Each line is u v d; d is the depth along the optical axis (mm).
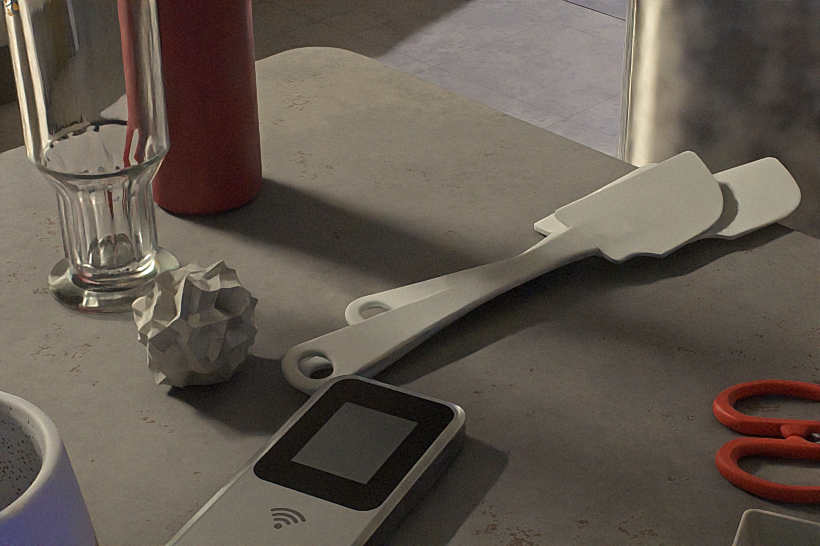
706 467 567
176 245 711
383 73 876
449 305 643
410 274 687
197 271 607
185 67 694
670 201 714
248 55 711
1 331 650
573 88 2666
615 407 600
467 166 776
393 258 699
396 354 626
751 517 490
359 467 548
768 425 580
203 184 724
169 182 727
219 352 595
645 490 556
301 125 819
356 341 621
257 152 739
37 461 498
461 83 2689
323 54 901
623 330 646
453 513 546
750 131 1000
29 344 642
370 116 828
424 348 636
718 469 562
